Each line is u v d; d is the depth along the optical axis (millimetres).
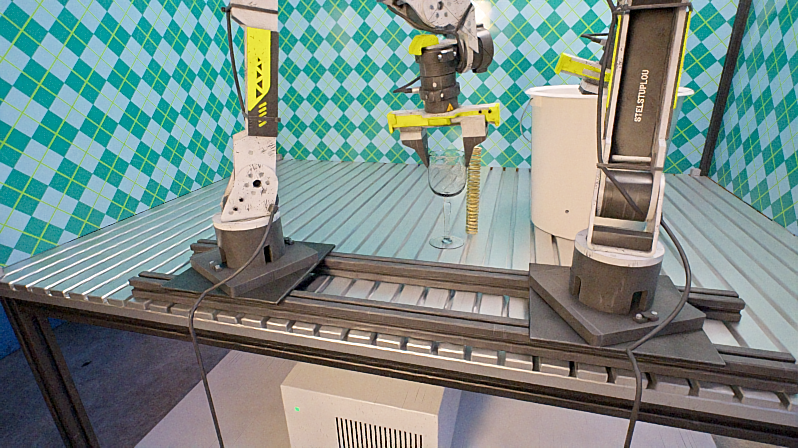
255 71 527
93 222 889
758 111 929
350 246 783
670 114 450
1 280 693
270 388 1191
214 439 1034
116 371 1614
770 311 553
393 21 1241
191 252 777
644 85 483
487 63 662
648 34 477
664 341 445
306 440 866
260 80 533
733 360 424
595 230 467
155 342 1777
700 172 1154
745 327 522
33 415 1420
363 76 1324
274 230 606
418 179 1229
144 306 616
